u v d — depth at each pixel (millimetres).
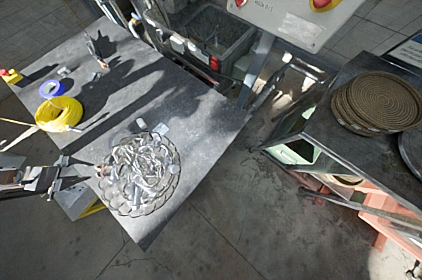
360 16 692
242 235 1064
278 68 1255
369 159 467
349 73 585
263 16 380
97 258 1047
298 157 782
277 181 1183
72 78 693
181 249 1048
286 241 1042
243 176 1206
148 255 1043
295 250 1022
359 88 479
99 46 761
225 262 1013
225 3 1114
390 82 483
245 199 1146
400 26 635
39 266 1043
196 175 518
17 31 1342
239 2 372
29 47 1463
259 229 1073
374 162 464
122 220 477
